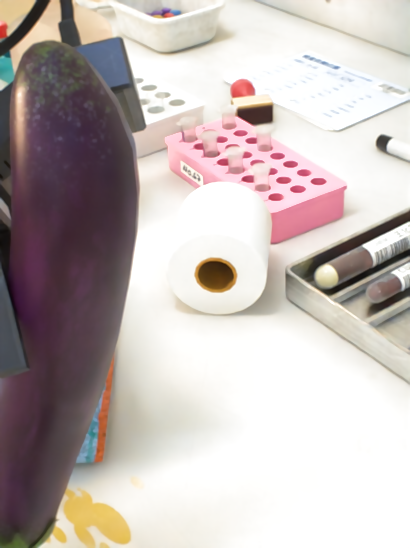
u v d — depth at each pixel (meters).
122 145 0.286
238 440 0.458
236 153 0.661
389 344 0.484
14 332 0.299
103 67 0.343
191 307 0.544
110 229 0.290
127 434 0.466
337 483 0.431
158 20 0.874
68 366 0.311
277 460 0.445
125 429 0.469
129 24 0.926
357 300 0.545
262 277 0.525
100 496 0.432
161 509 0.423
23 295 0.299
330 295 0.551
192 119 0.736
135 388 0.495
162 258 0.600
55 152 0.276
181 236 0.523
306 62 0.865
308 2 0.955
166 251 0.607
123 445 0.459
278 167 0.640
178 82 0.846
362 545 0.400
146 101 0.751
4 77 0.864
